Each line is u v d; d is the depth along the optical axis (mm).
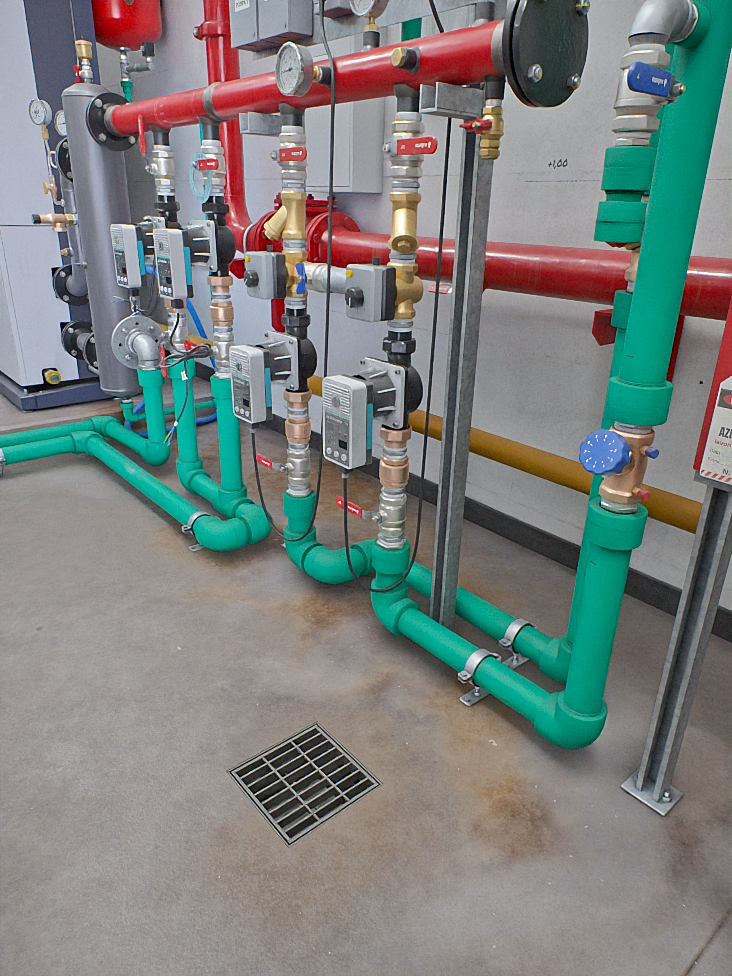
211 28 2276
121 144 2092
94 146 2141
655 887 998
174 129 3028
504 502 2029
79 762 1193
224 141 2421
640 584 1727
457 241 1213
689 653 1023
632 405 925
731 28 764
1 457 2352
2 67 2410
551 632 1596
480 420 2026
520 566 1889
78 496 2252
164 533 2018
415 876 1007
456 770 1199
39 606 1640
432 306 2069
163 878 993
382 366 1296
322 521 2124
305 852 1040
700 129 799
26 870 997
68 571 1798
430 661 1484
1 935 908
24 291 2679
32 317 2727
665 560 1665
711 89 783
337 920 942
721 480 875
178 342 2052
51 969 870
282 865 1019
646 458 973
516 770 1202
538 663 1397
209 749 1231
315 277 1428
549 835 1078
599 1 1472
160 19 2745
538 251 1536
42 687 1370
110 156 2175
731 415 847
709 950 914
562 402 1788
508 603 1709
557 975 880
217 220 1716
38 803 1109
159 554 1897
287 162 1410
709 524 989
